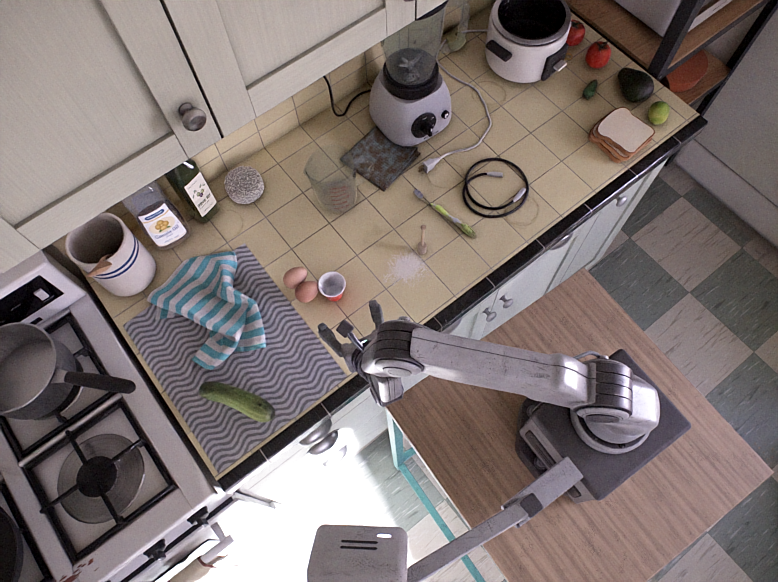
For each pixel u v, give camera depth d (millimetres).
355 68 1483
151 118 792
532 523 1110
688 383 1201
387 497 2028
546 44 1415
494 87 1537
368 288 1331
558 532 1102
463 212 1399
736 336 2209
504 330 1256
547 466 1070
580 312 1266
